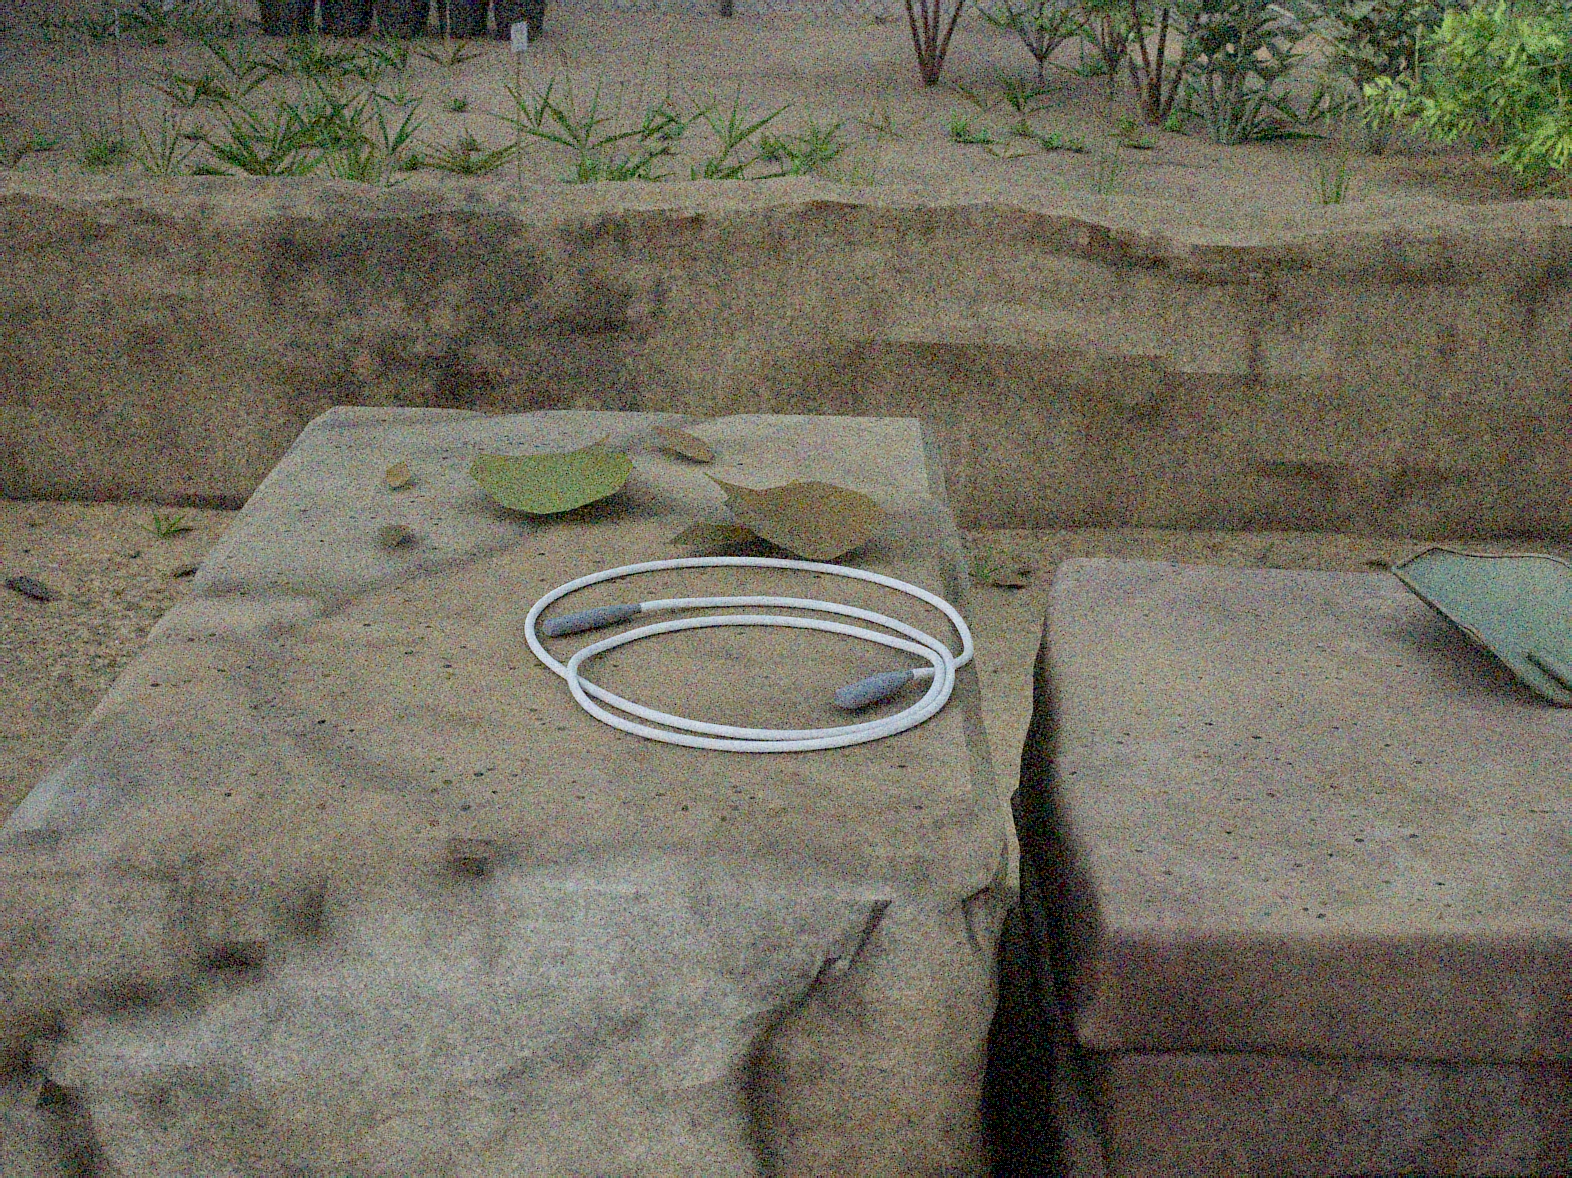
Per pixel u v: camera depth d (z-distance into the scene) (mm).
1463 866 953
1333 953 907
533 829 897
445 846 890
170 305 3618
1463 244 3557
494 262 3586
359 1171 897
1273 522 3734
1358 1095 955
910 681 1030
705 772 934
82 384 3684
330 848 888
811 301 3616
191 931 888
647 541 1200
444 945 886
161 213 3565
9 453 3721
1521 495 3692
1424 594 1157
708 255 3602
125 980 893
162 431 3709
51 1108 910
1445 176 7014
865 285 3605
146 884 887
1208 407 3648
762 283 3615
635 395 3659
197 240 3580
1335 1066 951
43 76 8385
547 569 1158
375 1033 891
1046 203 3593
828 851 893
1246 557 3631
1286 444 3669
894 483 1305
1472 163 7251
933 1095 899
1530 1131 967
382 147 7056
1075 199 3596
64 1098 911
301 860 887
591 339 3647
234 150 6595
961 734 976
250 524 1214
